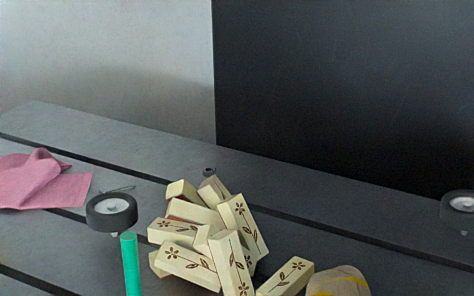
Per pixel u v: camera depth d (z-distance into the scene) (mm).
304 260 838
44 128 1194
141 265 874
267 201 992
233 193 1012
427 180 1300
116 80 1596
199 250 814
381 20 1224
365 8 1229
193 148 1127
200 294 826
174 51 1488
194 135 1550
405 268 860
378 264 868
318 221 949
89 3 1547
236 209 857
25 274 864
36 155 1065
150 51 1518
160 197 1005
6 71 1756
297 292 817
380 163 1333
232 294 797
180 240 849
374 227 935
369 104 1297
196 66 1476
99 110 1657
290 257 883
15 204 979
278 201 992
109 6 1524
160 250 822
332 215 960
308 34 1300
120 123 1206
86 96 1659
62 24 1608
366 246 900
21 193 989
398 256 881
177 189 888
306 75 1335
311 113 1362
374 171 1346
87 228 943
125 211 891
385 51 1242
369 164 1345
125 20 1518
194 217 871
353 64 1281
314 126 1370
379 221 946
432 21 1182
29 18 1649
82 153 1118
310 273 832
